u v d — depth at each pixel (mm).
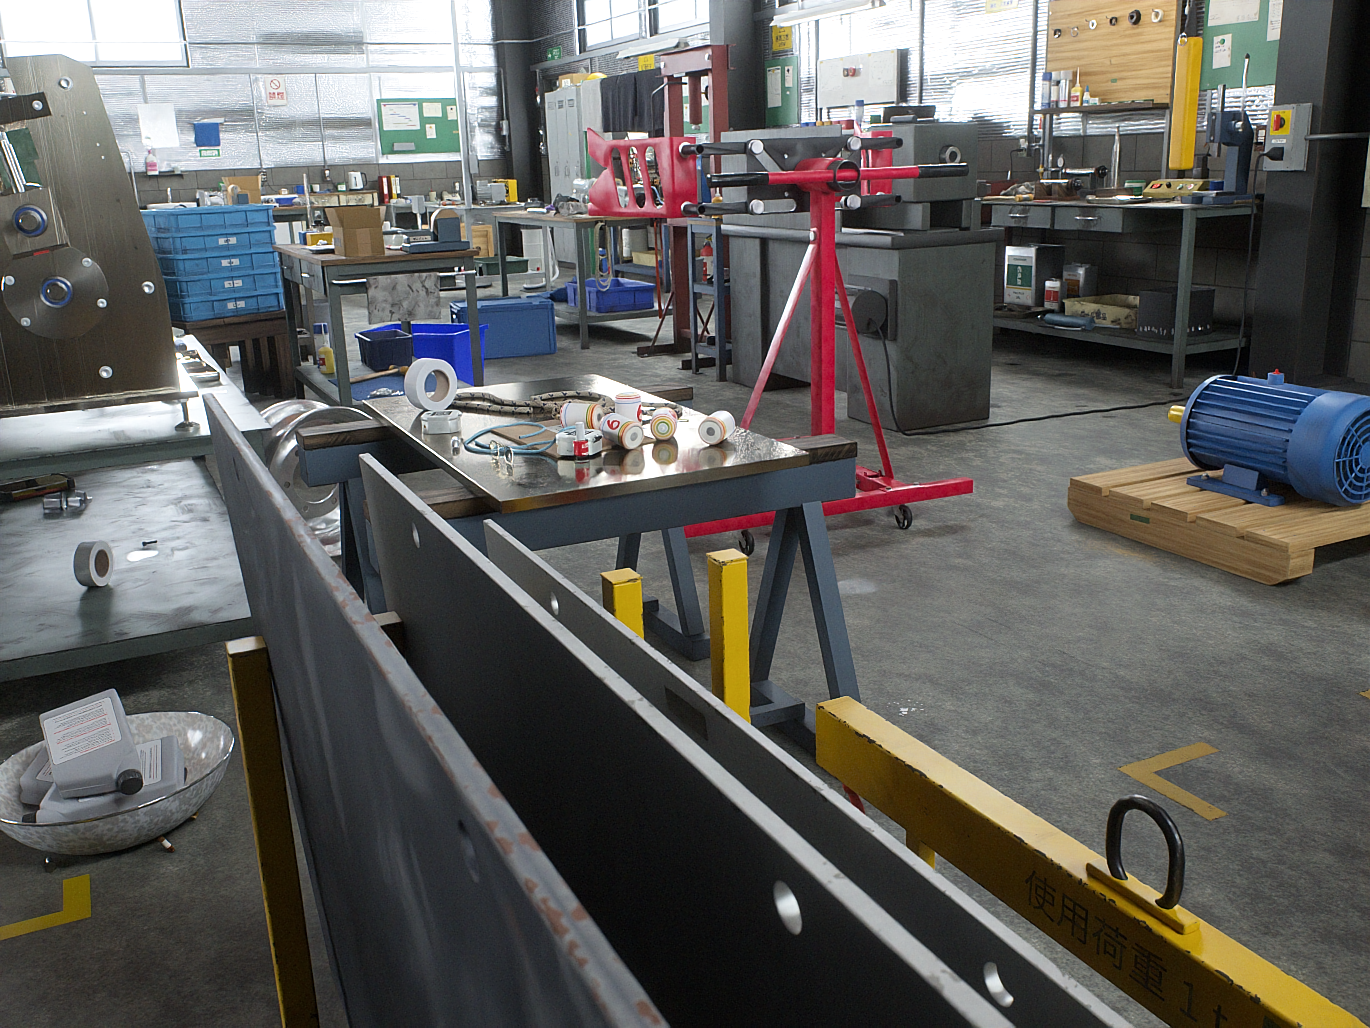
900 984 540
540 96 15141
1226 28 6296
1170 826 1322
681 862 764
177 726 2514
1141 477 3932
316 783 1210
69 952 1950
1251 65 6200
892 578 3500
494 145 15493
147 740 2513
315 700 1025
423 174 15201
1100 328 6554
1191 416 3821
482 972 577
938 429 5311
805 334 5873
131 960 1924
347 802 974
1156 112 6798
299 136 14483
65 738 2239
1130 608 3212
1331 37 5429
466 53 15080
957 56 8197
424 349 6323
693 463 2185
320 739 1064
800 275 3659
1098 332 6421
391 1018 1047
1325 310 6011
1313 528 3365
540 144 15328
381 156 14936
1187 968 1295
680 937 798
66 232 2572
